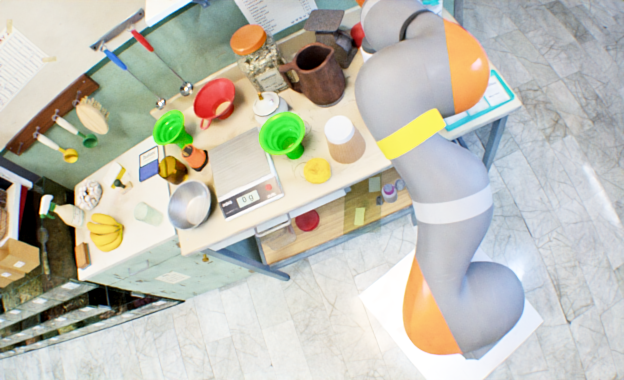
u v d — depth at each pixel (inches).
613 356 45.67
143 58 39.63
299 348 65.97
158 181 48.30
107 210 49.78
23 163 44.74
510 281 22.01
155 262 50.62
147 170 49.18
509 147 67.24
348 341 63.89
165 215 45.85
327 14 38.45
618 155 58.18
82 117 38.99
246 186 40.03
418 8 22.23
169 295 67.27
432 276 21.90
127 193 49.52
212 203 42.32
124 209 48.65
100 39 34.28
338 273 69.18
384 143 21.24
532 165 64.44
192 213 42.63
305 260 72.03
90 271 46.92
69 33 31.74
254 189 39.78
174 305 76.23
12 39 28.01
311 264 71.37
